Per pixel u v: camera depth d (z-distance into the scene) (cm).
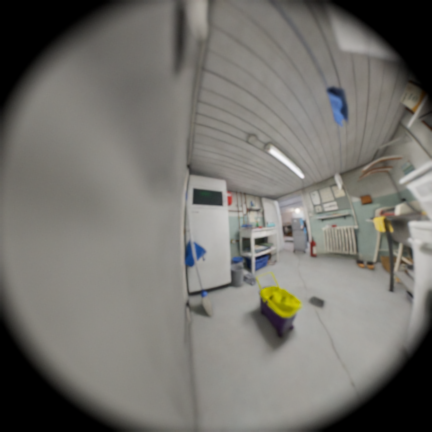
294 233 189.1
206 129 58.3
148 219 12.4
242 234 161.3
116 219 5.5
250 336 30.3
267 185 166.9
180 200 53.4
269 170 116.4
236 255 168.9
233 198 196.9
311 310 33.7
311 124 38.0
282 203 312.5
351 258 63.4
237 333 33.8
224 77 22.0
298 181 137.5
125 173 6.1
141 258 9.3
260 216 219.9
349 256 67.1
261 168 113.5
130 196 7.5
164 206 21.2
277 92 25.6
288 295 40.1
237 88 27.7
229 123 53.2
